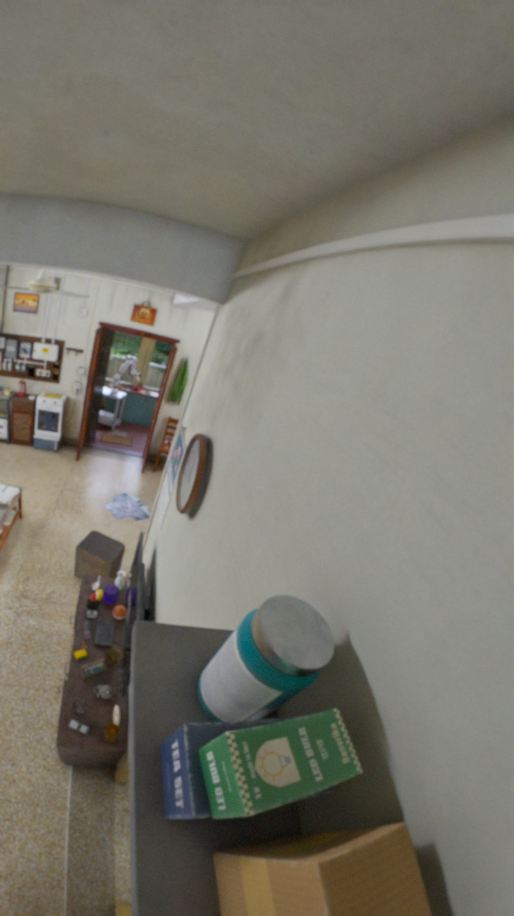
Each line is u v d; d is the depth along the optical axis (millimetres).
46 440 4686
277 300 575
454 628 188
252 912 160
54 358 4066
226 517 714
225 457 784
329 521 363
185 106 206
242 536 612
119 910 1189
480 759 137
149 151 355
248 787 178
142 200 658
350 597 309
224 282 992
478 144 96
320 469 393
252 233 742
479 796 126
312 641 279
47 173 484
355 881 120
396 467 266
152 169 436
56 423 4588
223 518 732
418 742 190
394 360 267
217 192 502
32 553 3247
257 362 654
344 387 352
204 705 360
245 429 676
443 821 142
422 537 231
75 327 3862
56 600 2929
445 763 161
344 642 305
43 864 1370
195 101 193
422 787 171
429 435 228
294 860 148
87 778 1898
